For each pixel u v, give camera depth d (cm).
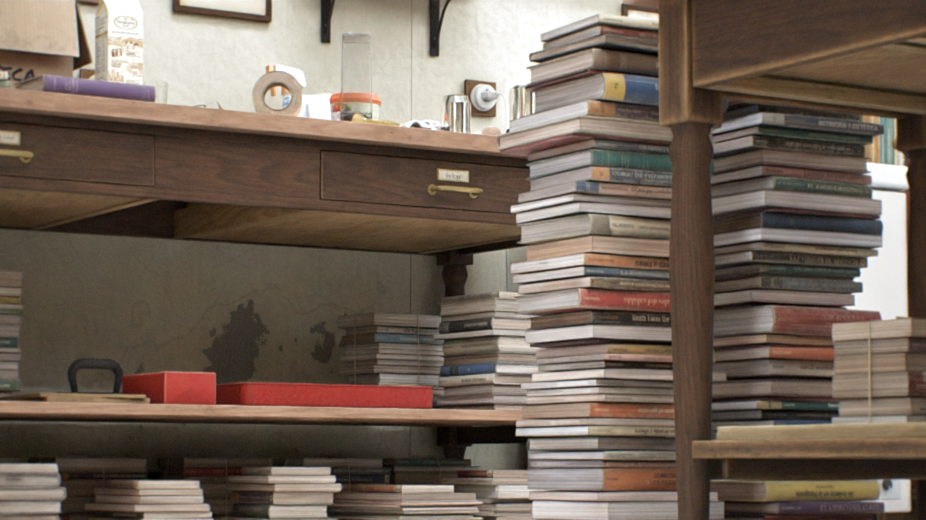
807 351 290.9
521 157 456.0
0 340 441.4
